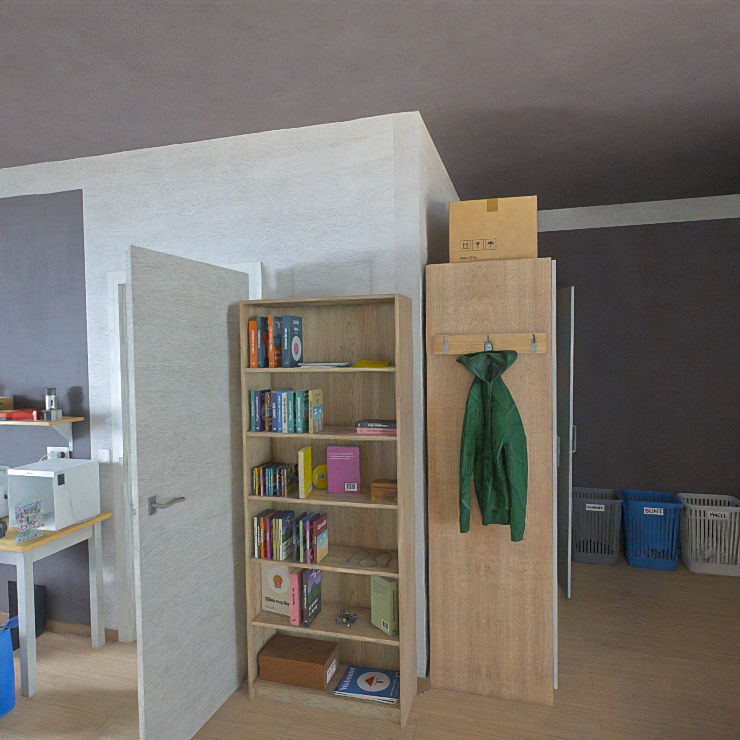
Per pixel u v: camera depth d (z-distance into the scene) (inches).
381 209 102.66
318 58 81.98
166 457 85.35
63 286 123.96
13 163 124.72
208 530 95.75
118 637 122.55
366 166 103.17
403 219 101.56
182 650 88.85
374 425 94.16
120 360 119.81
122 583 121.71
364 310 103.08
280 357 101.00
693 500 164.02
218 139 111.67
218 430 98.77
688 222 163.55
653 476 168.71
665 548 155.86
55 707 100.04
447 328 100.79
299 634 109.29
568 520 133.72
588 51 81.21
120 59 81.39
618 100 97.56
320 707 98.23
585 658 113.10
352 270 104.68
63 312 124.22
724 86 92.90
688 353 164.81
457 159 126.68
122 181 118.52
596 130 110.95
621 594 141.99
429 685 104.54
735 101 98.70
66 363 124.51
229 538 102.00
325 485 103.94
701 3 70.22
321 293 106.62
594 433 173.02
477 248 101.71
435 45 78.97
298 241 107.57
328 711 97.75
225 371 100.99
